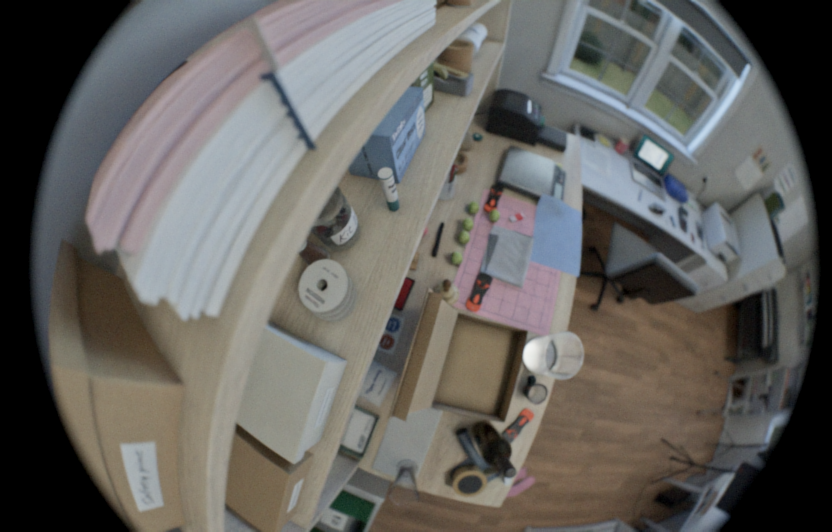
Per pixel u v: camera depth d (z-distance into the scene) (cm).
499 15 59.1
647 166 113.3
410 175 45.5
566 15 65.4
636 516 78.8
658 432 114.3
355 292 38.0
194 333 8.7
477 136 99.7
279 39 6.7
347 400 32.4
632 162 115.8
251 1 12.4
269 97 8.0
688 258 110.1
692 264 110.7
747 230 66.2
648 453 108.6
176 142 5.3
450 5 23.9
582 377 143.3
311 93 10.5
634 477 102.1
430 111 52.5
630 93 91.6
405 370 45.6
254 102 7.4
